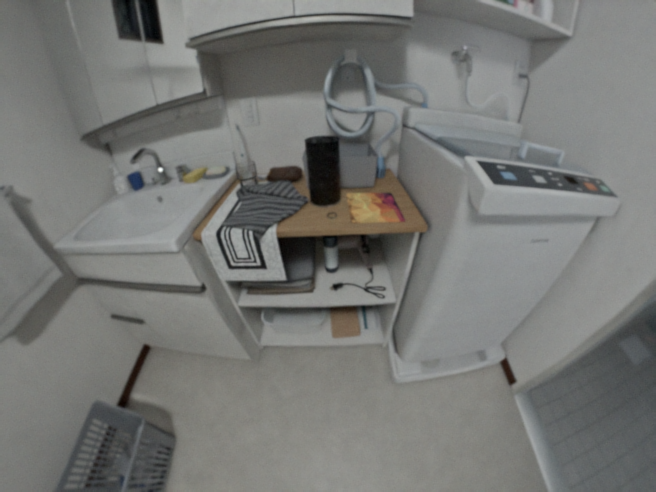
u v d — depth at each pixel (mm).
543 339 671
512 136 712
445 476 566
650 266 279
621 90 289
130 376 849
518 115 754
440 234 537
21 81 317
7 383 281
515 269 518
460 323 678
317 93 763
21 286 365
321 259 1056
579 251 532
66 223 602
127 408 745
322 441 743
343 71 706
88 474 367
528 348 751
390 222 607
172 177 925
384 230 597
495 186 341
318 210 672
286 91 754
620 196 363
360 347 1112
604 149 392
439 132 591
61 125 519
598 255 452
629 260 342
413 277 751
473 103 752
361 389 930
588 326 466
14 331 344
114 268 598
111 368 744
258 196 709
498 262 497
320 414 842
